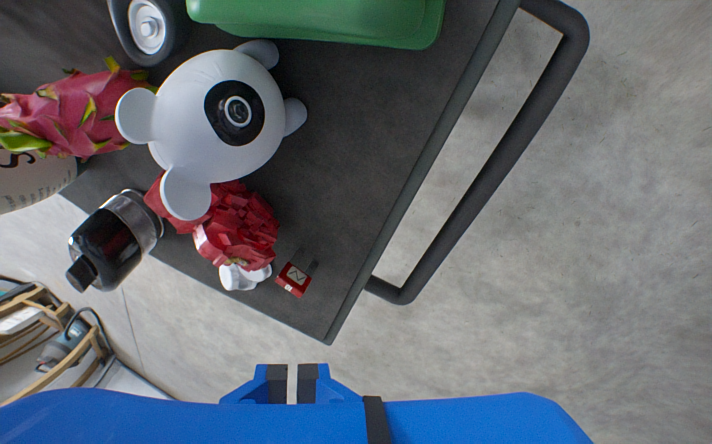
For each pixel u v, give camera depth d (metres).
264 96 0.225
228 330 2.132
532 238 1.195
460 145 1.083
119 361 3.266
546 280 1.277
